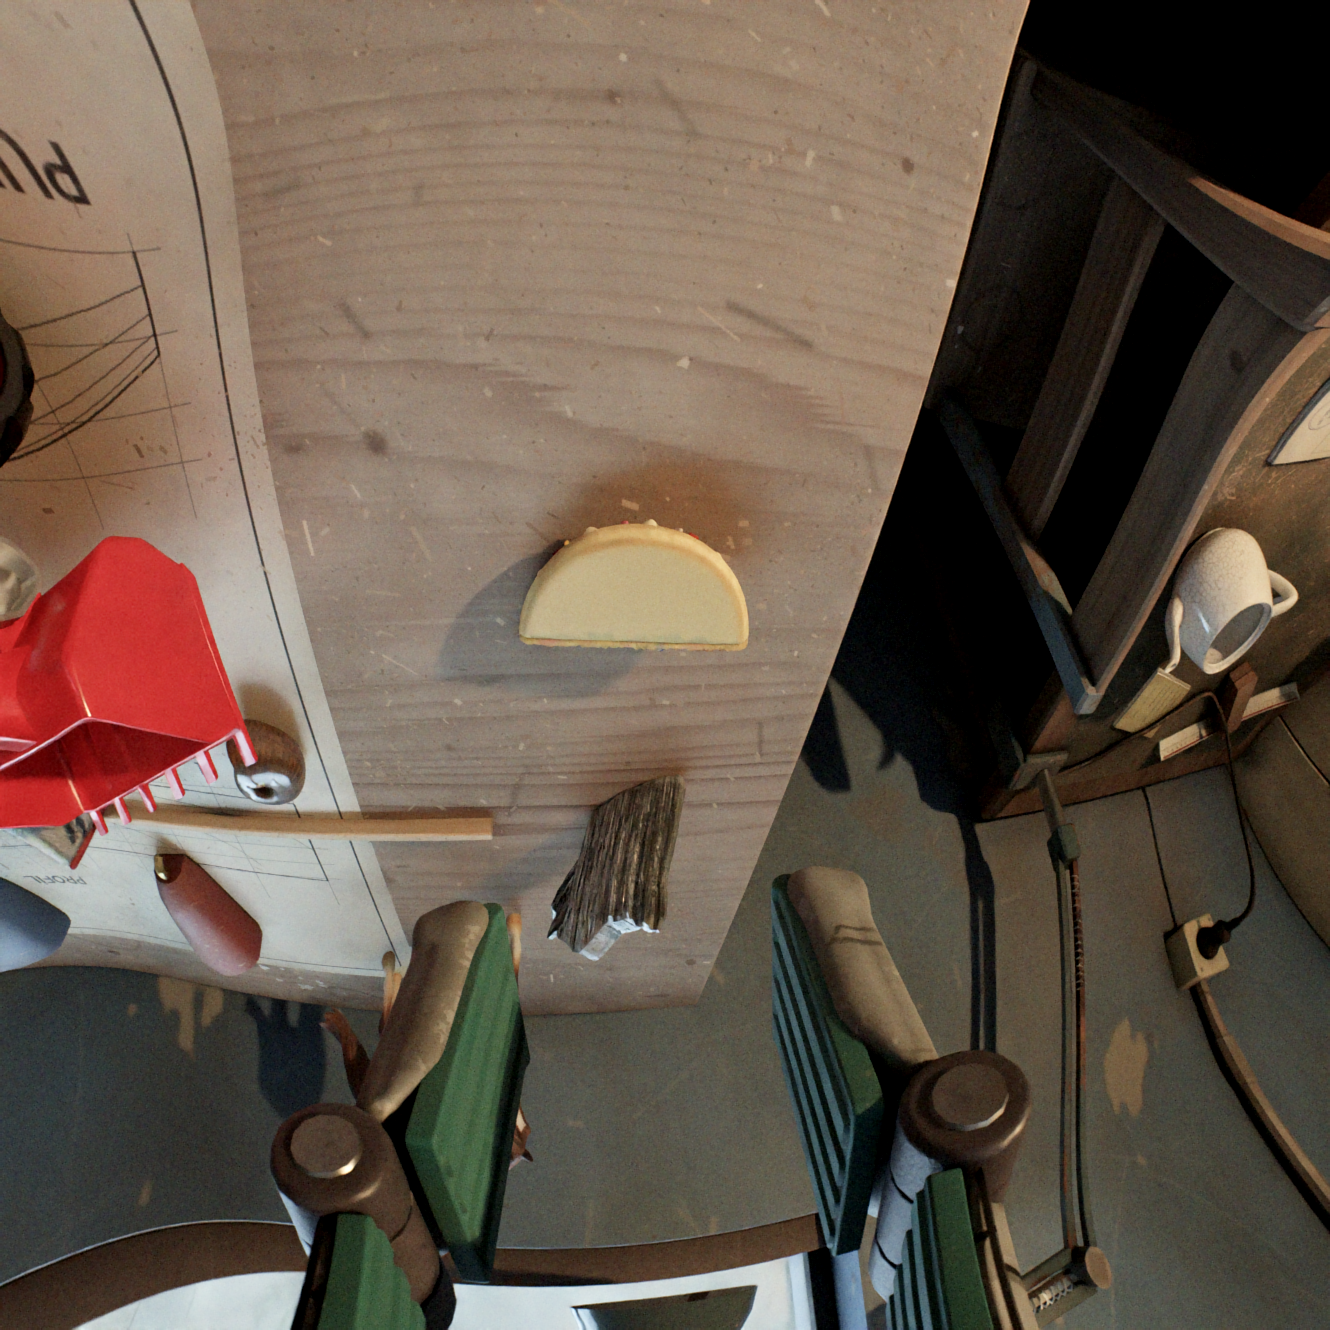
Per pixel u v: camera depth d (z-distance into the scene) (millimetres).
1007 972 781
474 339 225
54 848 303
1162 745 822
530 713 352
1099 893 847
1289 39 888
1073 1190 621
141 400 206
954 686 1008
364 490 256
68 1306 518
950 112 183
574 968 567
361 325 214
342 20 146
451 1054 77
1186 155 604
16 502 220
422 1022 80
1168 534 474
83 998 595
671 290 224
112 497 229
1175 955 779
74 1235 502
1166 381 1120
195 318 194
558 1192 610
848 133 190
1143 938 810
